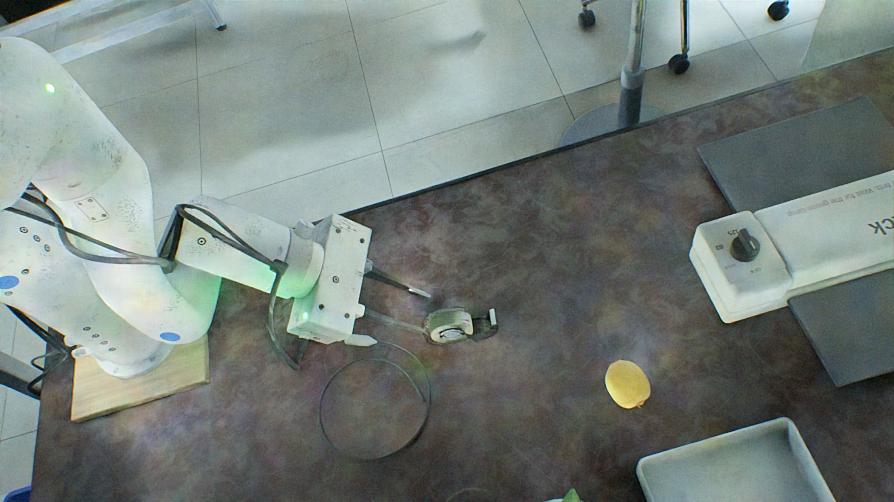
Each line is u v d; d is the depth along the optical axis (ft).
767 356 2.636
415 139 6.801
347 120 7.105
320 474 2.702
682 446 2.412
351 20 7.940
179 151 7.302
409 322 2.987
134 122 7.674
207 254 2.157
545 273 2.995
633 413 2.612
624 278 2.916
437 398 2.782
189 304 2.183
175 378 2.989
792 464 2.413
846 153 2.910
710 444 2.460
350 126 7.052
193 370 2.994
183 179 7.074
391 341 2.954
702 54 6.723
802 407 2.516
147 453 2.880
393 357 2.912
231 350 3.070
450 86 7.100
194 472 2.799
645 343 2.749
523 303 2.938
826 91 3.241
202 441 2.864
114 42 7.923
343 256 2.445
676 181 3.125
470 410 2.731
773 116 3.219
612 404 2.644
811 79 3.293
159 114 7.670
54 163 1.786
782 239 2.581
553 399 2.695
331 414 2.826
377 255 3.201
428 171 6.558
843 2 4.379
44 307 2.503
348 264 2.448
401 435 2.727
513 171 3.319
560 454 2.580
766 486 2.391
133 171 1.977
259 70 7.763
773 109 3.240
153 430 2.931
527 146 6.505
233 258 2.193
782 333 2.673
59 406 3.075
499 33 7.388
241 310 3.174
